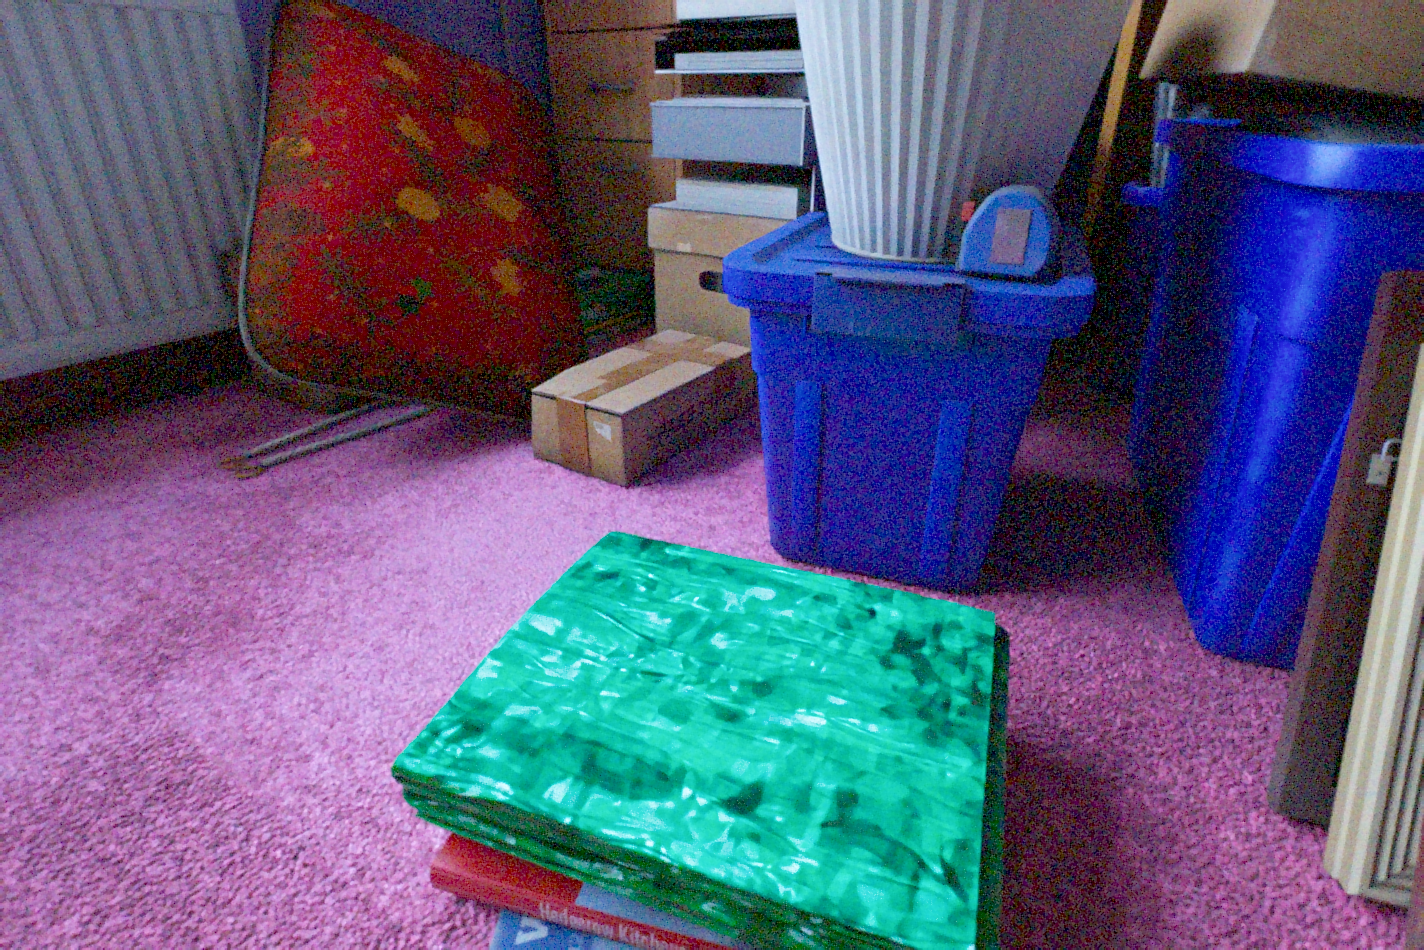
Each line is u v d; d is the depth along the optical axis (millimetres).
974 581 727
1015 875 472
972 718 452
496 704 459
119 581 753
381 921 446
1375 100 543
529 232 1148
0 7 872
